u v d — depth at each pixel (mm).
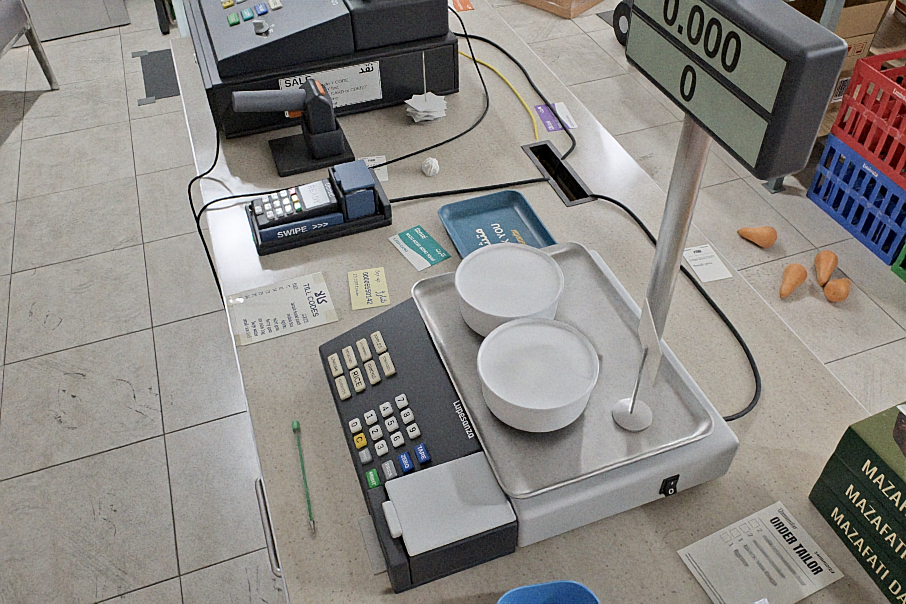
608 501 750
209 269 2416
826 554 757
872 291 2290
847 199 2455
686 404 781
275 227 1078
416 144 1284
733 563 751
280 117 1301
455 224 1125
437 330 861
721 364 932
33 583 1692
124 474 1887
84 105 3143
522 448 747
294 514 799
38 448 1946
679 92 657
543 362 761
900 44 2860
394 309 921
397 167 1238
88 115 3087
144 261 2450
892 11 3056
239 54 1221
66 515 1809
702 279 1038
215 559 1725
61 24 3533
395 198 1164
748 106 577
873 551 723
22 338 2219
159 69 3341
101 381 2099
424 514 715
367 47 1288
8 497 1847
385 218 1119
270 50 1234
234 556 1729
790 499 800
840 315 2223
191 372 2116
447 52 1329
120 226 2577
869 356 2111
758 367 928
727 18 574
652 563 753
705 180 2699
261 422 883
